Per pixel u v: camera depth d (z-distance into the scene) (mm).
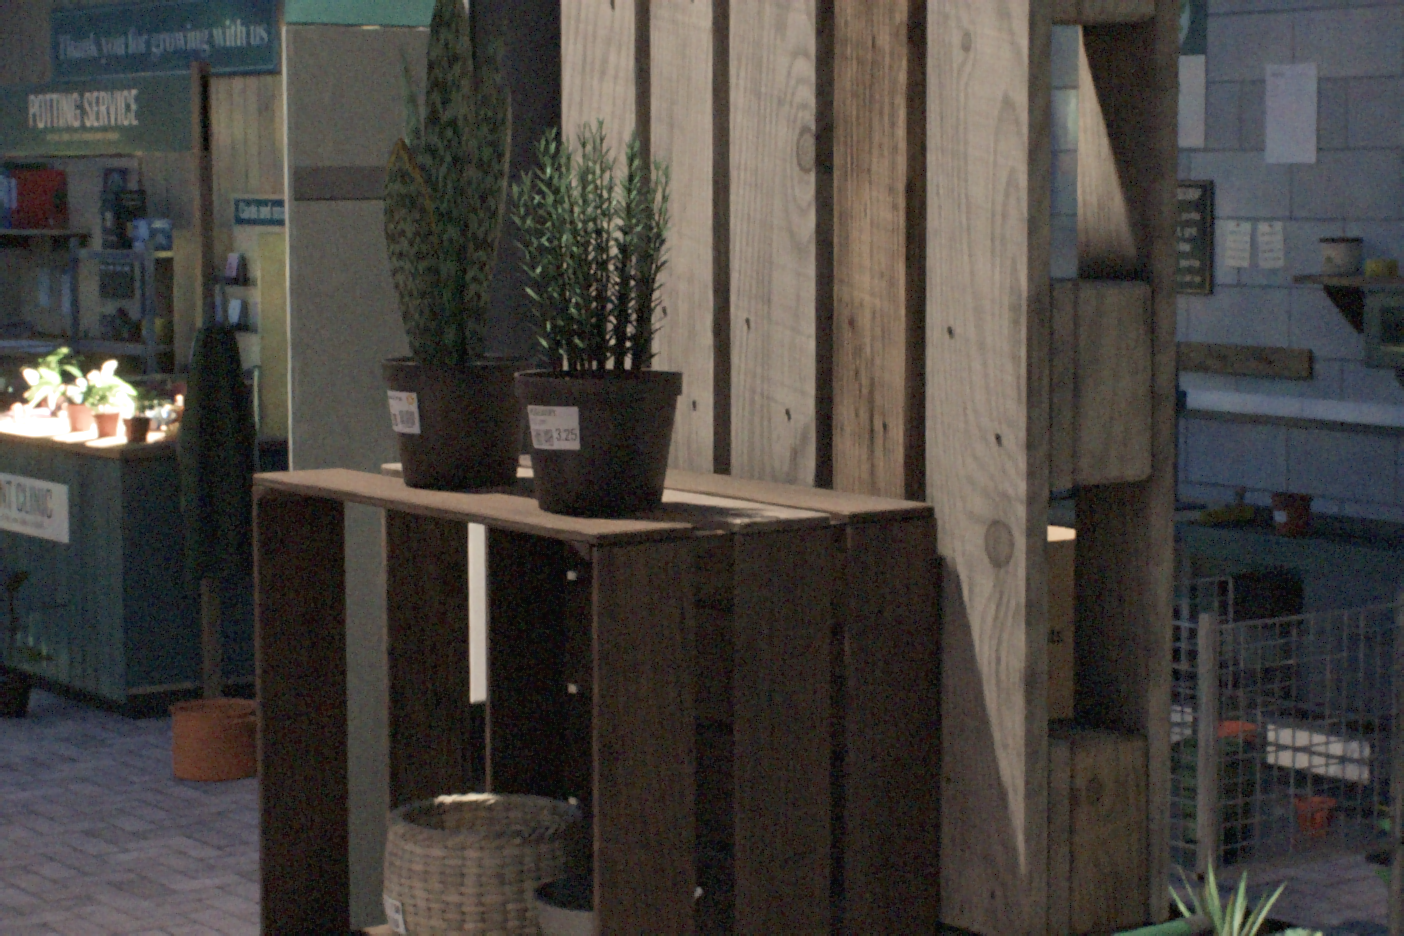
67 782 9420
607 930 2103
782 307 2395
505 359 2441
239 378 10456
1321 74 9348
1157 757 2267
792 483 2398
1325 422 9415
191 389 10350
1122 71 2248
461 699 2599
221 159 15288
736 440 2455
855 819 2221
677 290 2509
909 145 2261
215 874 8183
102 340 15767
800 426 2385
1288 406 9472
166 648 10513
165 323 15297
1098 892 2242
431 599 2575
